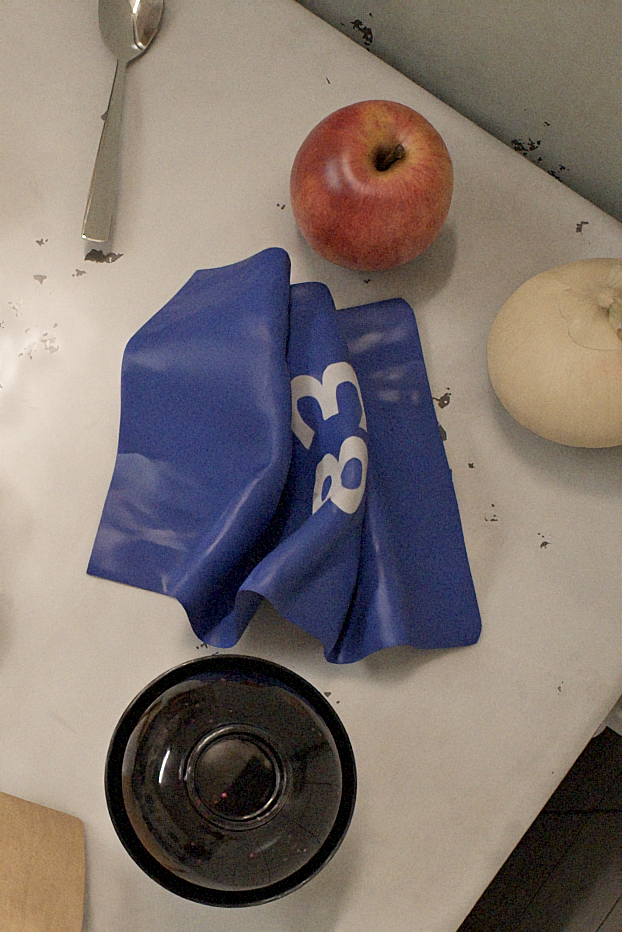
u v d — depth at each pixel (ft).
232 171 2.089
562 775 1.971
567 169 2.200
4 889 1.814
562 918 2.913
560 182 2.104
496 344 1.932
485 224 2.076
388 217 1.867
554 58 1.998
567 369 1.841
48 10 2.128
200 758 1.638
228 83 2.110
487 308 2.056
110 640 1.982
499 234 2.074
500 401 2.035
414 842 1.940
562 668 1.976
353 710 1.967
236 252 2.069
